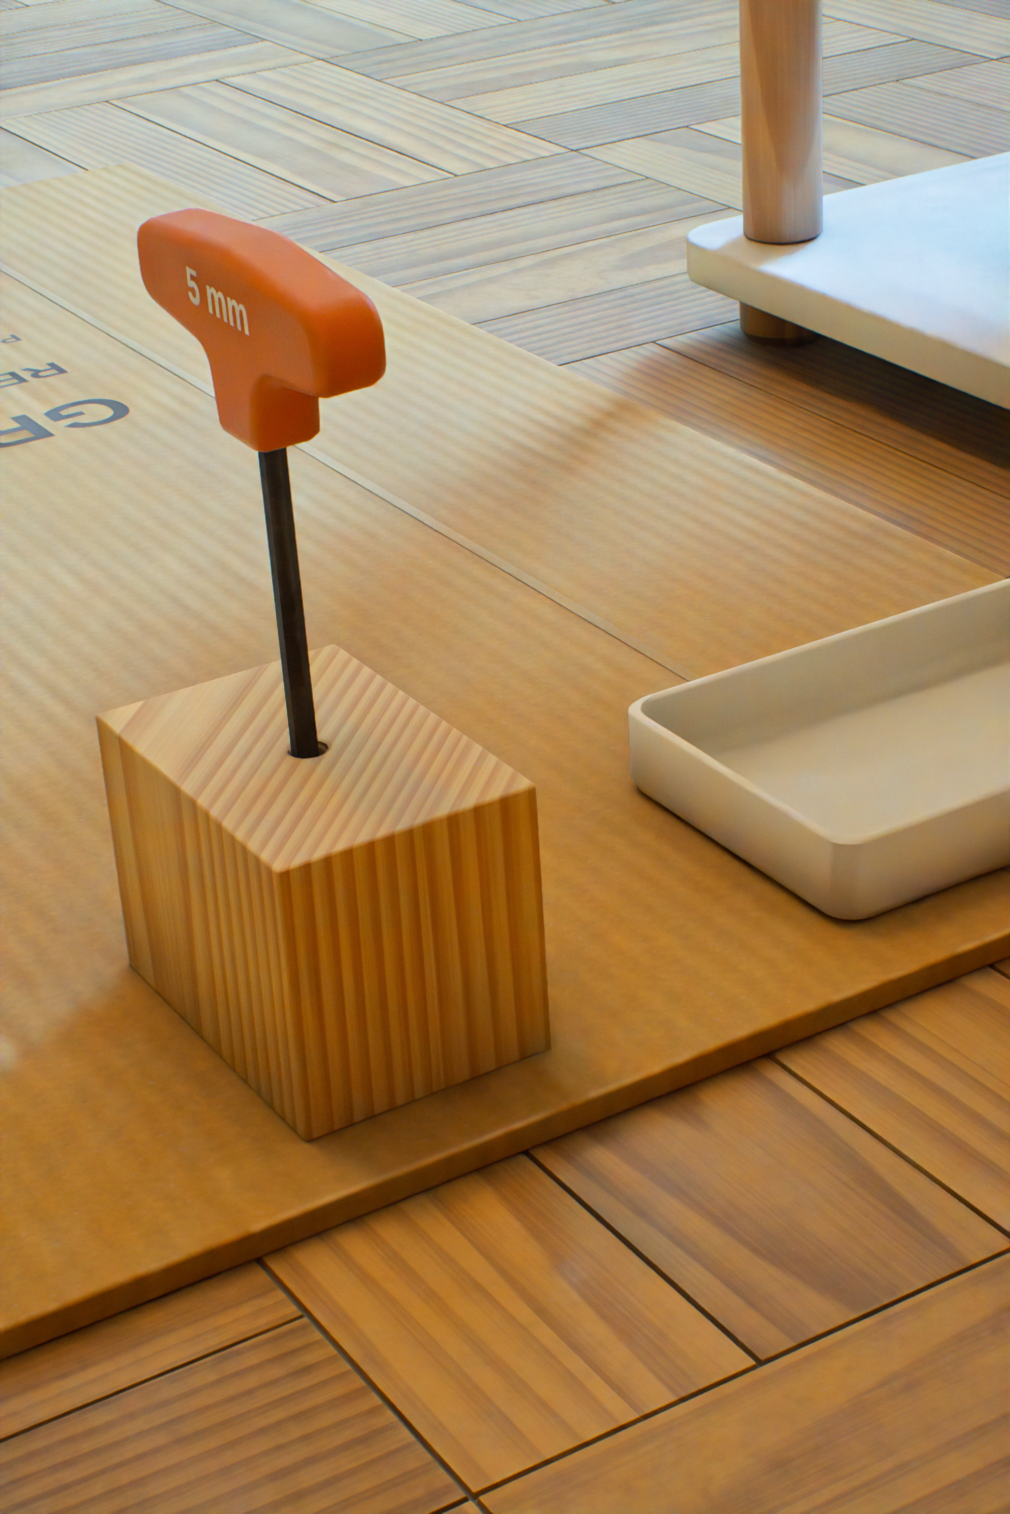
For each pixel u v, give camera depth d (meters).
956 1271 0.520
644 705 0.675
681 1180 0.550
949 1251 0.525
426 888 0.548
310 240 1.141
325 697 0.594
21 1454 0.489
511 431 0.909
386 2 1.542
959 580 0.783
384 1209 0.547
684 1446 0.481
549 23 1.473
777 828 0.627
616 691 0.732
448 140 1.270
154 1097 0.574
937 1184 0.546
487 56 1.414
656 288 1.058
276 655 0.764
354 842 0.536
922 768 0.677
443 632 0.771
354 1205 0.542
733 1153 0.557
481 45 1.436
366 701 0.591
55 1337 0.516
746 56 0.950
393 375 0.965
